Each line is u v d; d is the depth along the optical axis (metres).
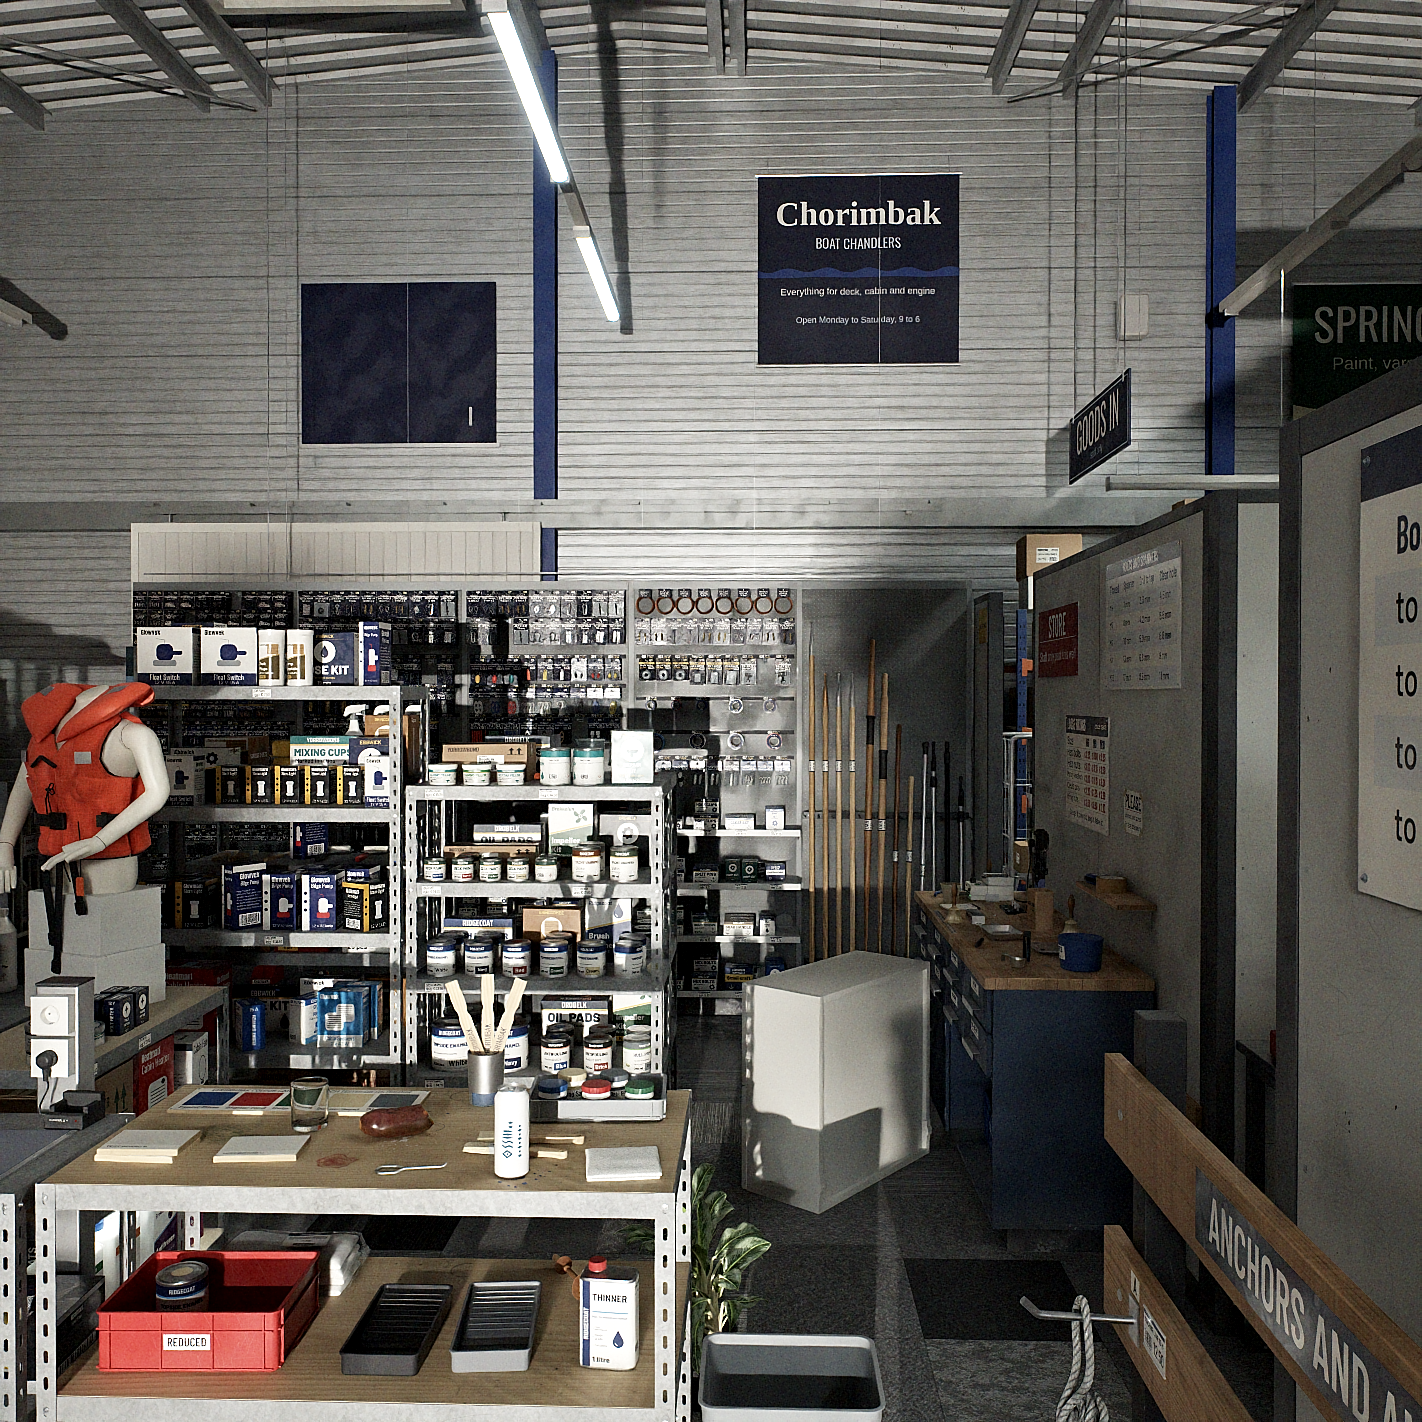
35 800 3.680
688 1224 2.870
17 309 8.446
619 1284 2.400
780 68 9.261
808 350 9.231
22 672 9.511
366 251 9.383
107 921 3.611
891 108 9.239
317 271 9.398
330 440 9.378
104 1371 2.400
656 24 8.969
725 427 9.305
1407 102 9.053
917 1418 3.100
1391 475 1.058
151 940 3.757
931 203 9.190
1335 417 1.174
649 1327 2.569
